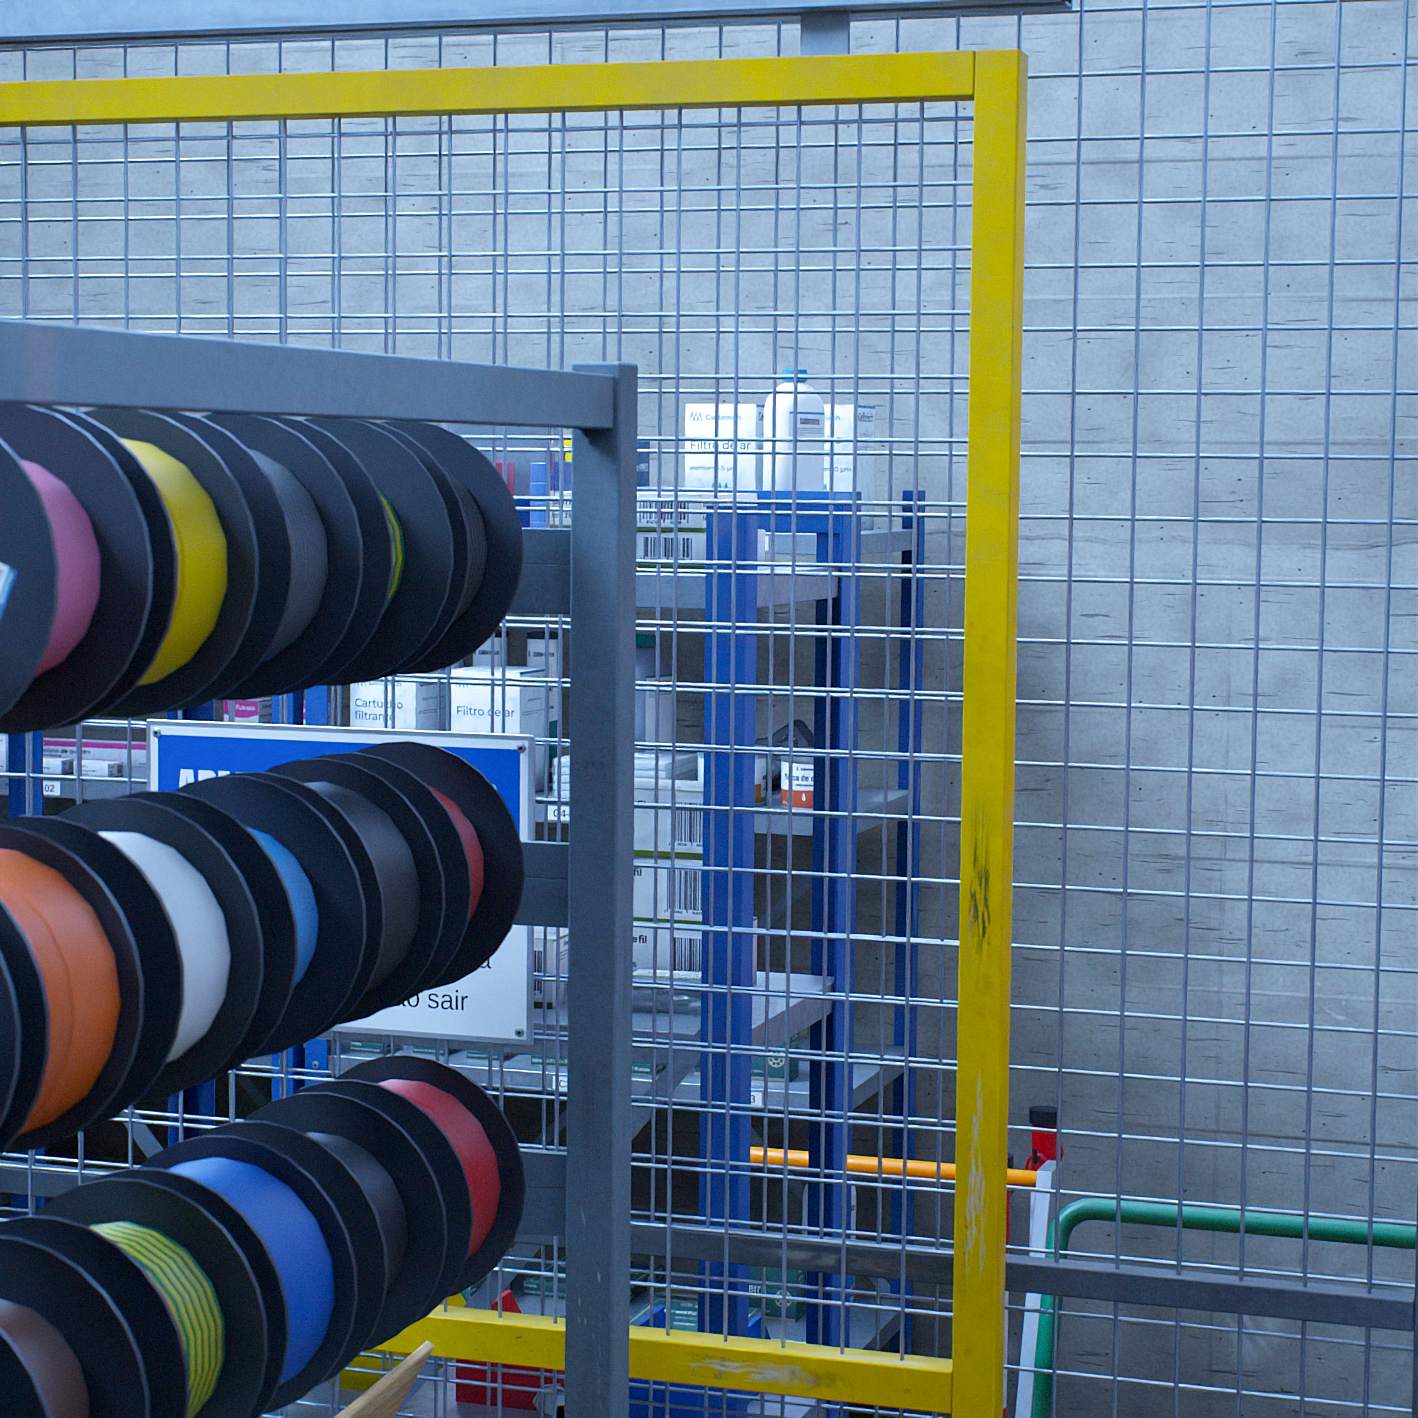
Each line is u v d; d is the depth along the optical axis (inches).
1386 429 175.68
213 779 79.00
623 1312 91.31
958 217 182.76
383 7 97.03
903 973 183.88
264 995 74.57
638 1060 104.15
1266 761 179.25
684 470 189.44
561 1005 108.59
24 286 103.12
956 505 93.51
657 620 99.75
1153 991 182.40
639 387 189.98
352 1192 80.17
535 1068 176.06
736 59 93.99
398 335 194.92
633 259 189.50
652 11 94.19
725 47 186.61
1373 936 178.02
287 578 73.30
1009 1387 187.05
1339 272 175.89
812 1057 96.31
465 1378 113.35
